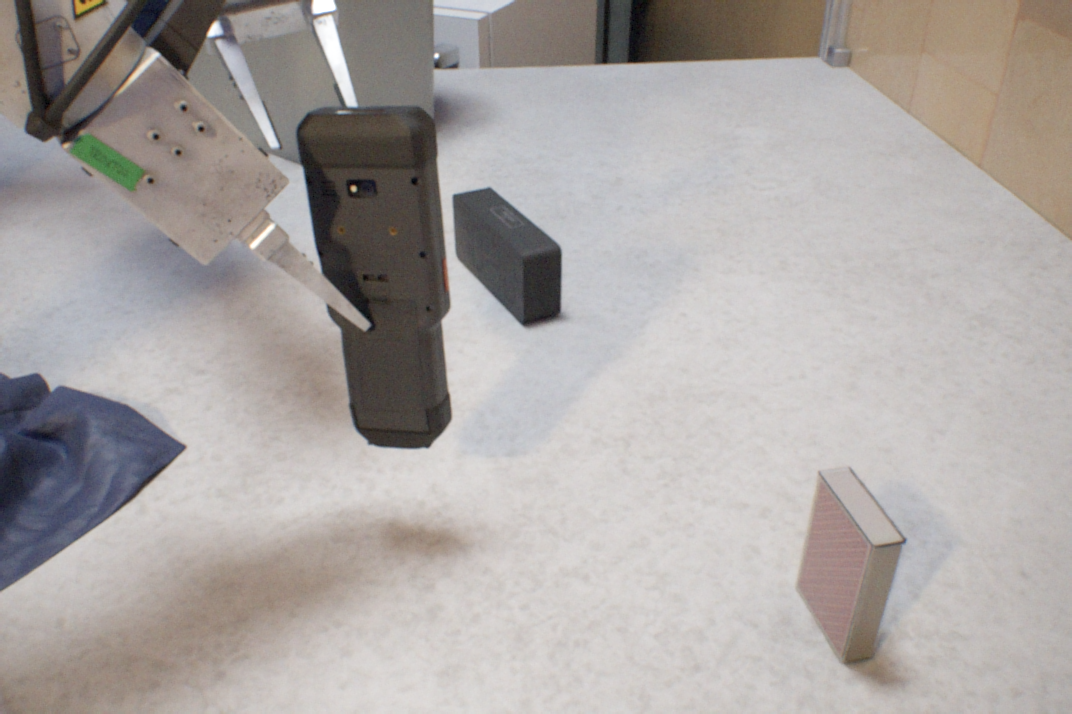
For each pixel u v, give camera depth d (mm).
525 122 1271
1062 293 873
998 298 864
